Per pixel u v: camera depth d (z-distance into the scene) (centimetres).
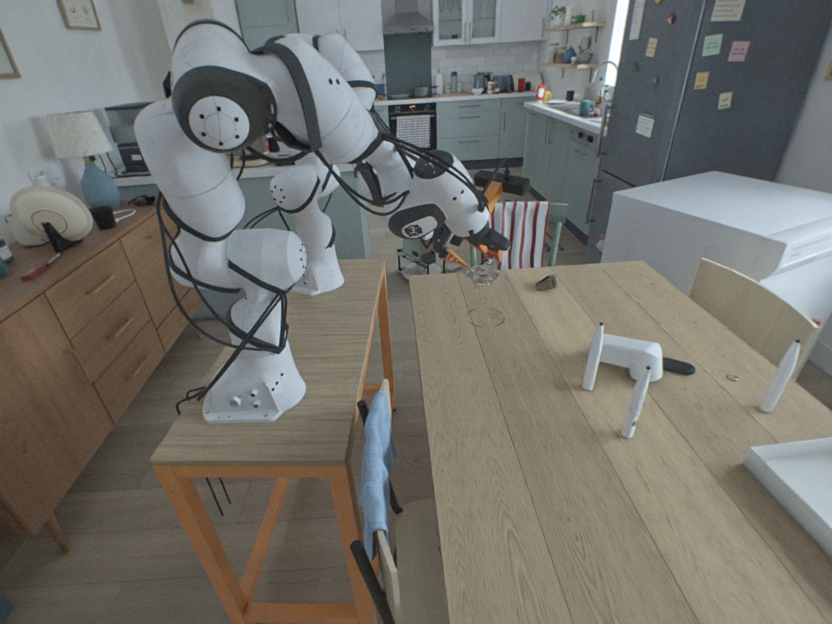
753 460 74.4
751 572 61.2
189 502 92.6
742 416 86.3
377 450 75.9
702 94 205.1
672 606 58.1
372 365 231.0
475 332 117.0
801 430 82.5
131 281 189.5
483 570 63.5
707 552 63.9
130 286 188.5
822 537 63.3
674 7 198.0
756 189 170.1
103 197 209.2
